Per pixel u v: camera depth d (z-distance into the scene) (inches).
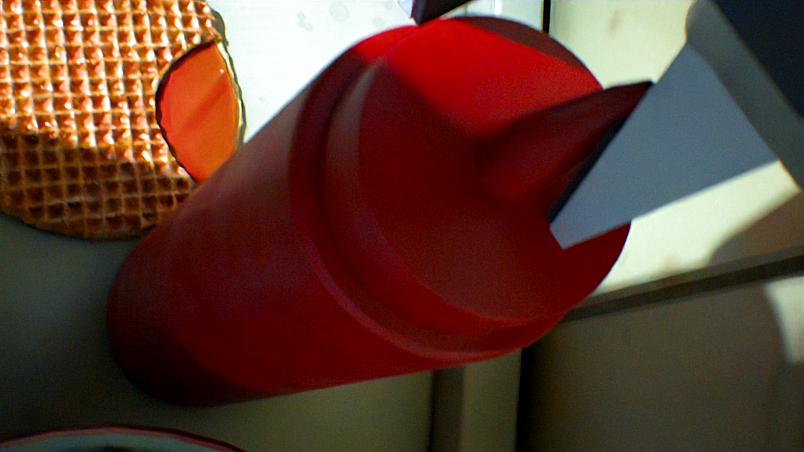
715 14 3.28
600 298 12.00
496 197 5.81
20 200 11.26
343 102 5.97
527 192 5.74
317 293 6.13
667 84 3.94
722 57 3.35
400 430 12.81
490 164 5.68
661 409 10.58
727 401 9.75
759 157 3.65
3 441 7.97
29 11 11.59
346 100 5.93
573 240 5.59
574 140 5.16
